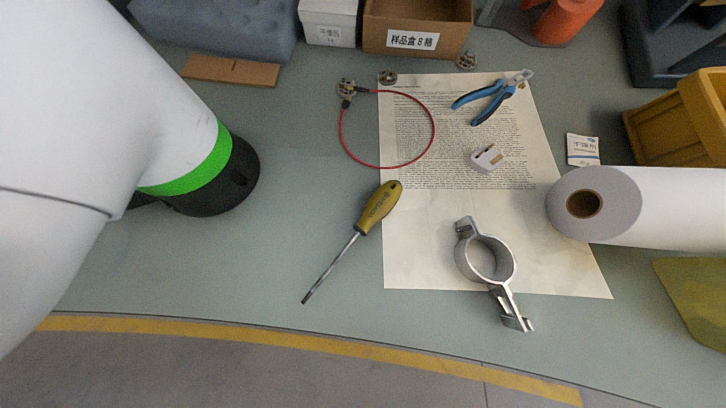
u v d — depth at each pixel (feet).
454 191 1.129
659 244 0.840
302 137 1.254
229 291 0.962
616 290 0.973
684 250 0.872
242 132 1.265
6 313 0.424
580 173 0.948
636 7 1.488
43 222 0.461
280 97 1.360
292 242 1.036
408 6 1.653
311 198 1.117
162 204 1.106
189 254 1.019
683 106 1.080
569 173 0.992
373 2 1.671
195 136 0.774
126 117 0.565
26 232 0.445
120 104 0.553
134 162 0.598
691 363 0.898
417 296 0.953
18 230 0.437
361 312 0.930
